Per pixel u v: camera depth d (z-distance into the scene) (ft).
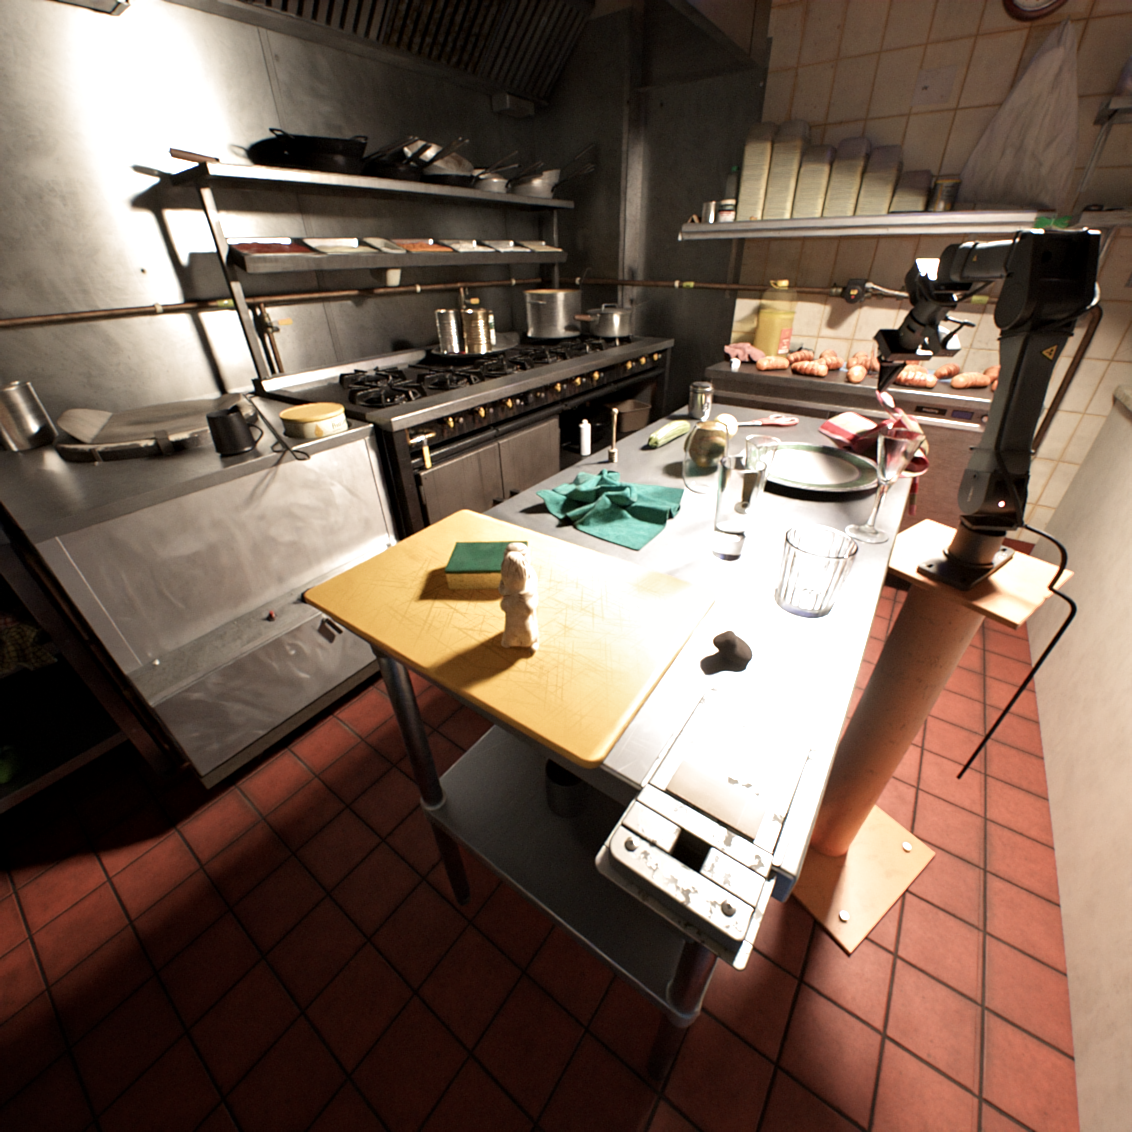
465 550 2.092
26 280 4.200
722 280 7.949
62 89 3.997
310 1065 2.890
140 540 3.262
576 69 7.440
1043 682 5.185
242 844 4.067
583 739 1.381
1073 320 2.012
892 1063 2.835
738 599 1.994
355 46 5.504
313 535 4.301
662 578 2.067
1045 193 5.398
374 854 3.990
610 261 8.539
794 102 6.403
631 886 1.097
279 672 4.104
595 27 7.030
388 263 5.999
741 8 5.538
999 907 3.523
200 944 3.439
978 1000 3.072
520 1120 2.686
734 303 8.002
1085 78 4.900
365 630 1.813
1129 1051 2.449
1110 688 3.920
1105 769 3.598
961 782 4.404
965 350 6.545
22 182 3.993
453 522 2.553
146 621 3.435
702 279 8.121
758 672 1.641
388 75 6.107
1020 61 5.114
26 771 3.788
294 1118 2.692
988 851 3.872
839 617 1.880
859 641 1.760
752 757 1.317
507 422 6.052
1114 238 5.301
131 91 4.341
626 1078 2.828
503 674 1.606
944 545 2.682
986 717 5.023
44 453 4.006
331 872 3.871
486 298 8.576
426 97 6.592
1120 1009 2.618
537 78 7.455
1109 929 2.943
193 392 5.517
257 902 3.682
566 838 2.727
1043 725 4.832
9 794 3.613
